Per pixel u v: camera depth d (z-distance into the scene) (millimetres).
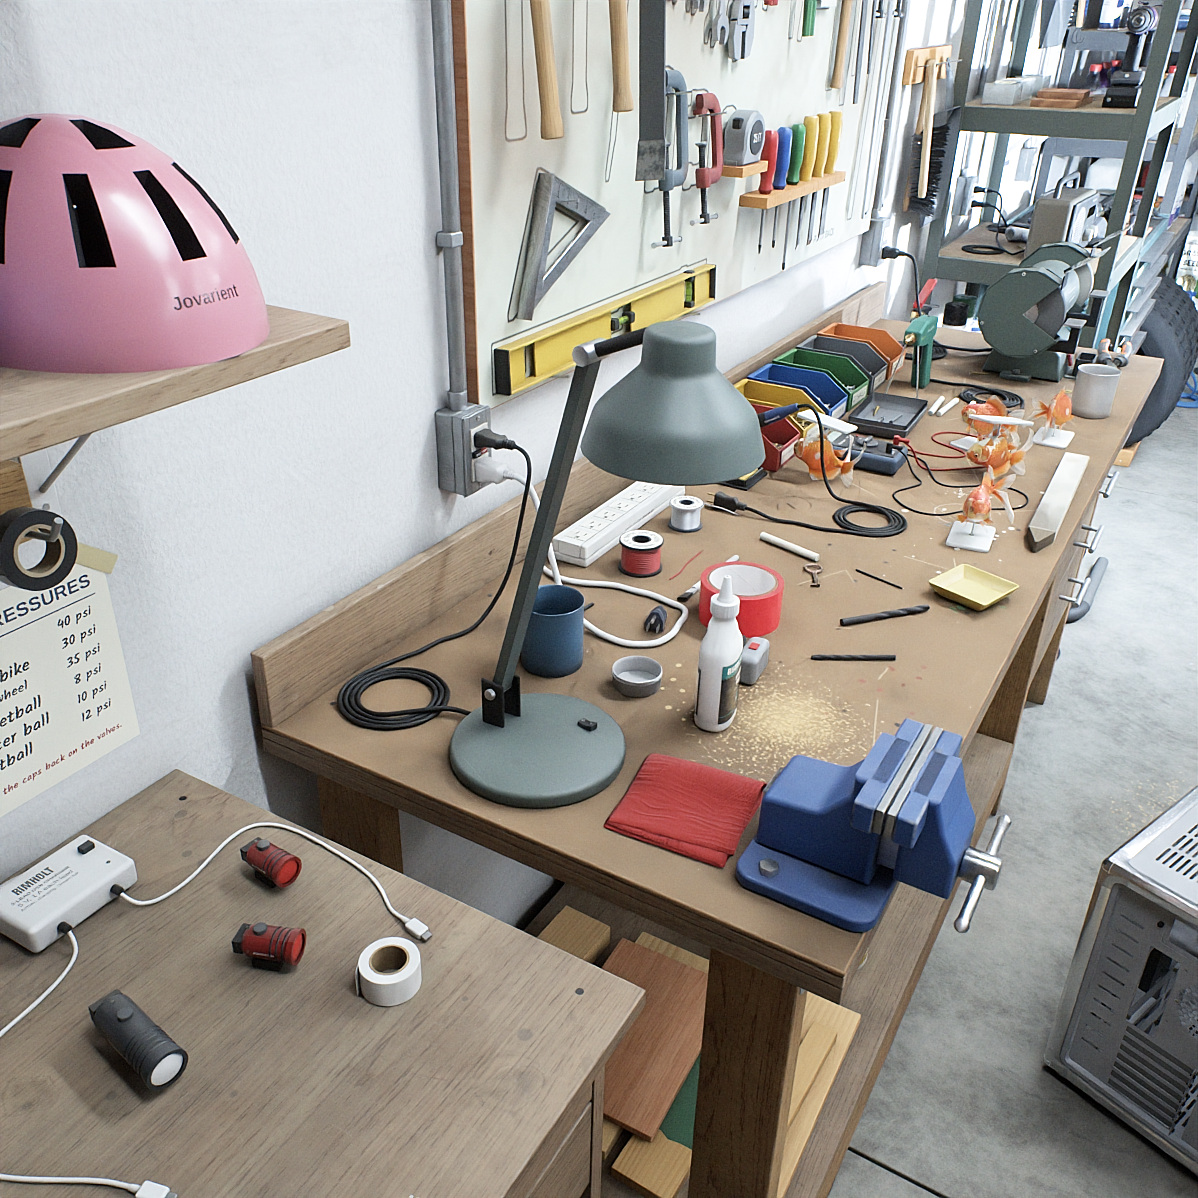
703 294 1841
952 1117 1815
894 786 921
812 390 2132
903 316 3070
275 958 884
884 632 1394
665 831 1046
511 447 1332
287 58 1019
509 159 1313
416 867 1589
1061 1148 1774
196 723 1137
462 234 1261
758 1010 1050
